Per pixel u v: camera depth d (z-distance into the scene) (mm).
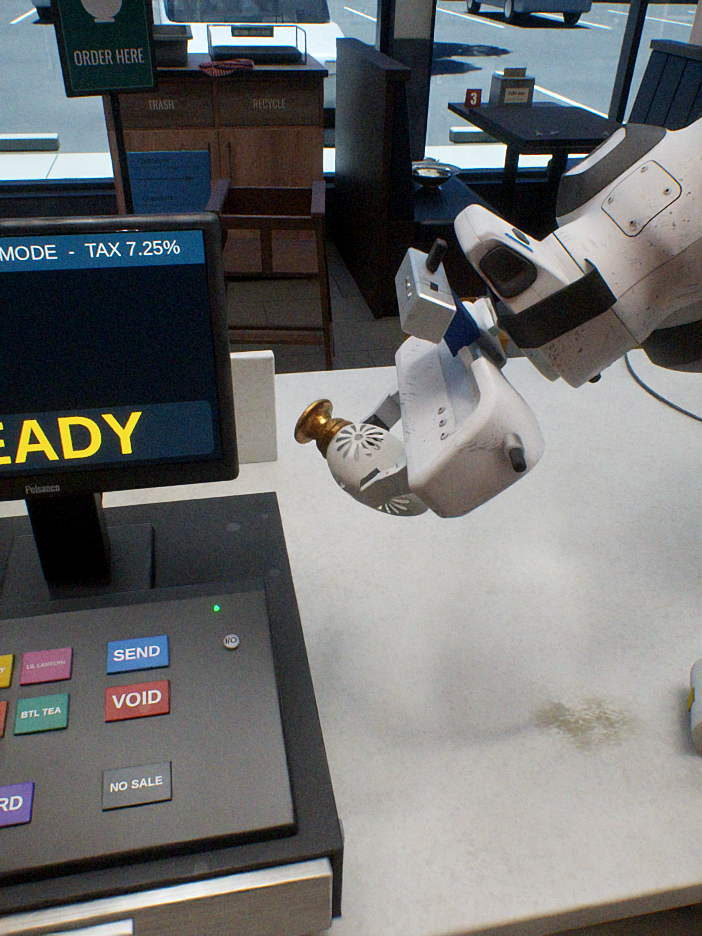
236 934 548
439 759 709
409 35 4001
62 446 609
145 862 520
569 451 1144
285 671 656
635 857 637
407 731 733
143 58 2269
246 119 3537
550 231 3797
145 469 630
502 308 475
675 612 872
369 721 741
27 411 594
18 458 606
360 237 3780
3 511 995
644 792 686
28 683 587
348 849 637
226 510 835
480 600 881
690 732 740
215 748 564
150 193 3621
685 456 1140
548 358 452
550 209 3737
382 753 713
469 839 646
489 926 592
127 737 566
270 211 2886
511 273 436
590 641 833
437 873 622
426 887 613
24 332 573
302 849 530
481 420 420
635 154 463
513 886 615
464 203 3641
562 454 1137
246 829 526
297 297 3823
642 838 651
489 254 430
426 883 615
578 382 471
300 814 551
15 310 566
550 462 1119
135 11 2197
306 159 3670
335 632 835
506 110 3857
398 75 3033
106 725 571
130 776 543
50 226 552
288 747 595
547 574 920
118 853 511
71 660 603
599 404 1263
